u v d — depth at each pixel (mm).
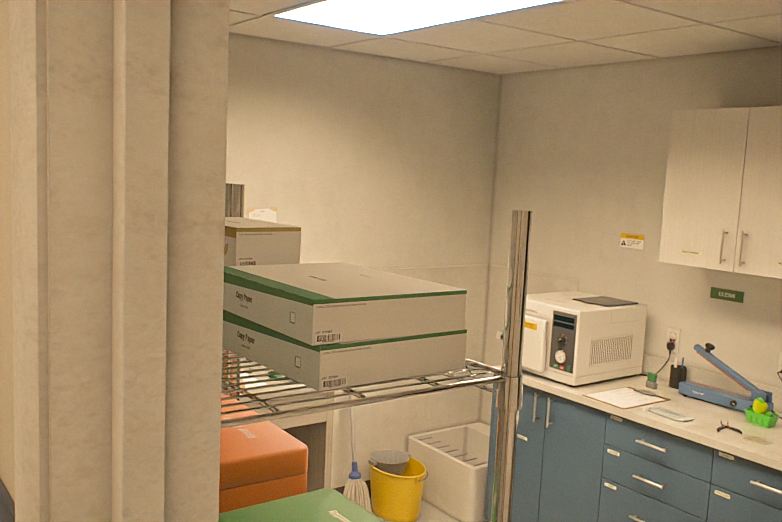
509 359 938
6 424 672
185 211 562
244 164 3736
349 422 4295
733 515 2901
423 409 4602
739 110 3115
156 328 548
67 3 510
